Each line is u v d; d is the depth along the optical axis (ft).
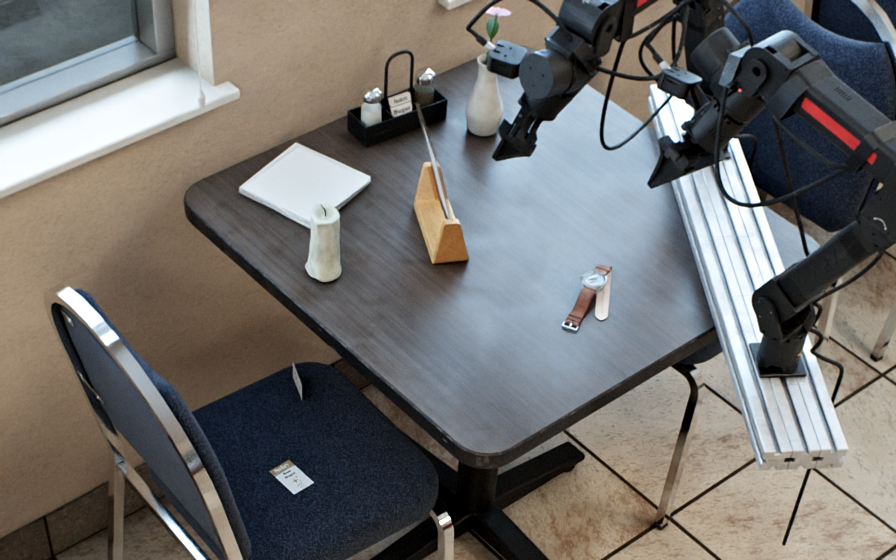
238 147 8.815
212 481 7.149
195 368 9.751
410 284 8.073
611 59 10.612
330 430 8.648
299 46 8.644
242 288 9.577
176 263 9.063
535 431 7.456
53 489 9.576
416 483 8.453
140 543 10.052
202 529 8.271
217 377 9.947
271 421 8.667
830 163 6.593
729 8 6.845
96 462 9.684
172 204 8.751
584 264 8.248
